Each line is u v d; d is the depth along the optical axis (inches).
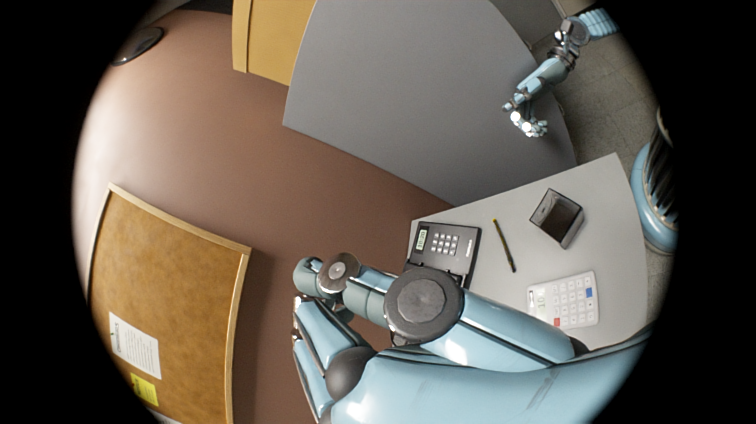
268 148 20.71
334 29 10.24
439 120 17.80
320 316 2.57
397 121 19.21
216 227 15.69
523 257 12.60
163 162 12.79
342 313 5.20
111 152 7.31
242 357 13.08
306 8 9.85
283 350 15.74
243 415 9.67
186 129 14.90
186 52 14.36
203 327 11.62
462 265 17.16
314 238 21.31
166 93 12.87
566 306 7.47
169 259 11.45
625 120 12.96
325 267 2.79
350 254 2.82
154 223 11.05
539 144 16.03
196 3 13.70
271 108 21.88
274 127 21.64
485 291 14.68
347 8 8.50
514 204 14.93
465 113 16.03
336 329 2.08
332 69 14.00
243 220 17.52
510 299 12.21
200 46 15.91
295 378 15.09
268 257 18.07
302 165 22.64
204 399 7.84
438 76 13.09
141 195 10.58
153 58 10.21
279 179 20.71
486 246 16.43
